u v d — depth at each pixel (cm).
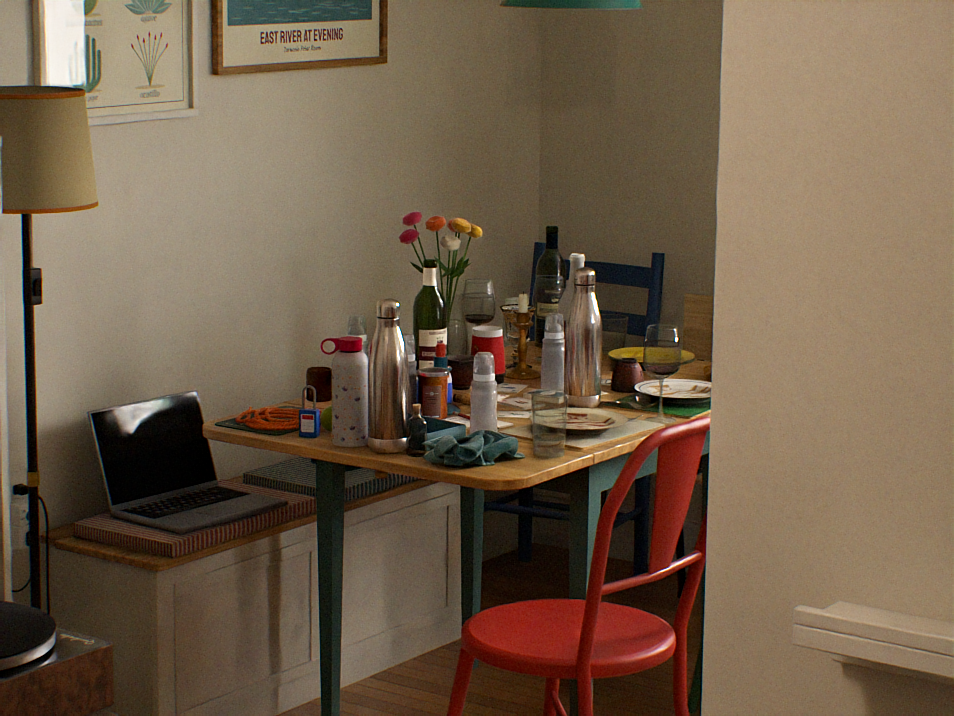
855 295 190.1
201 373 545.6
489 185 634.4
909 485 189.8
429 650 571.3
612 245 643.3
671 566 428.2
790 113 191.2
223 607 504.5
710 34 615.9
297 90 562.5
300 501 521.6
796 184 191.8
